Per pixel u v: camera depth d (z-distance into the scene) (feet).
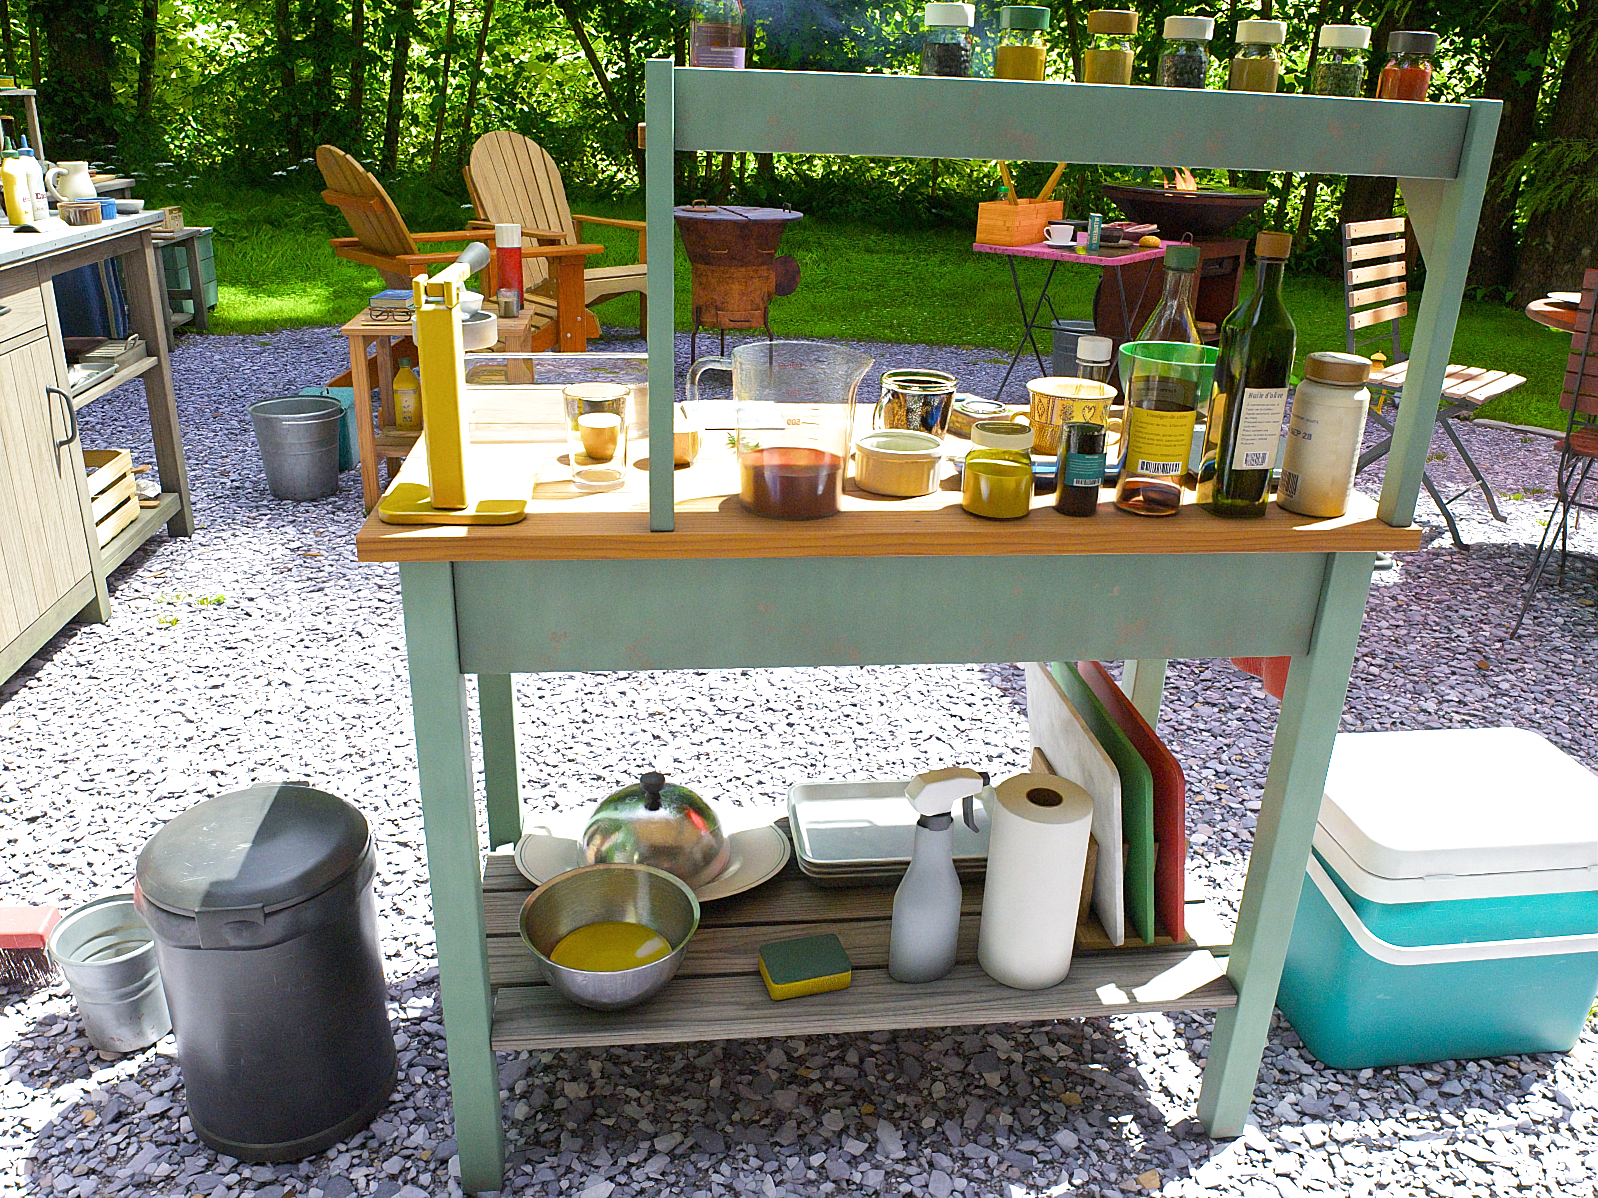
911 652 3.938
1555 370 20.638
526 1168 4.652
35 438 8.149
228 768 7.311
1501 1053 5.343
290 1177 4.561
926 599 3.873
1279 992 5.614
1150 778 4.495
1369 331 23.764
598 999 4.266
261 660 8.766
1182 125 3.362
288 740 7.656
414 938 5.915
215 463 13.194
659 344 3.381
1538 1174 4.772
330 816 4.624
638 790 5.210
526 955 4.716
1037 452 4.498
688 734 7.992
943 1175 4.684
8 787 6.998
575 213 37.189
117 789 7.051
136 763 7.299
